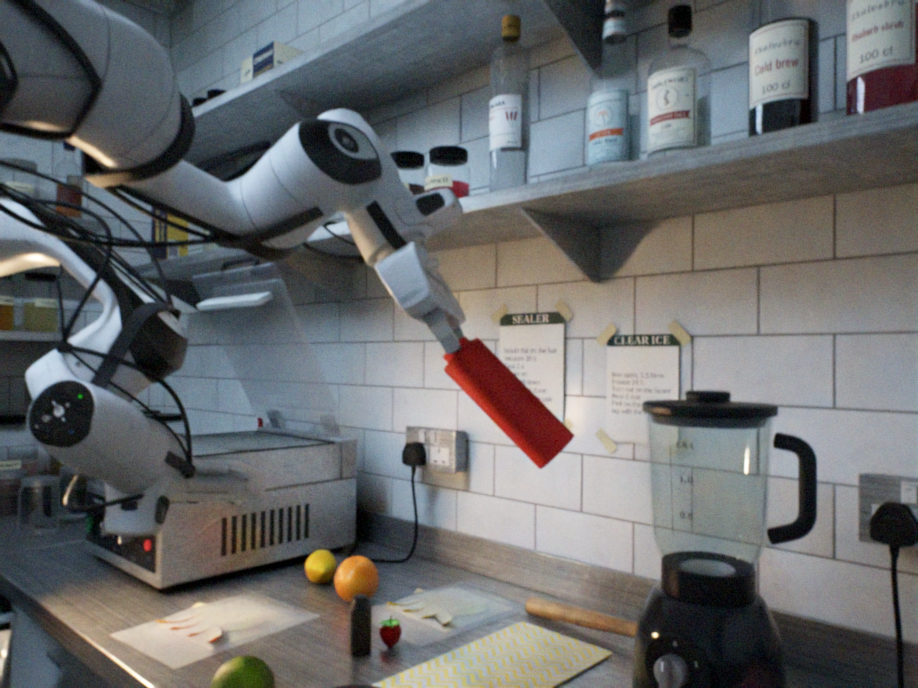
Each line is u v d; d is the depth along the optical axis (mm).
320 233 1353
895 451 910
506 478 1354
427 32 1262
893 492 873
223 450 1640
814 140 744
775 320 1016
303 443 1549
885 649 884
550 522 1281
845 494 949
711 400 790
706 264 1088
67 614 1124
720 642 737
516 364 1335
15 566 1379
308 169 719
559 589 1223
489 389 774
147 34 573
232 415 2077
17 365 2077
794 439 742
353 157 735
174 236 1956
